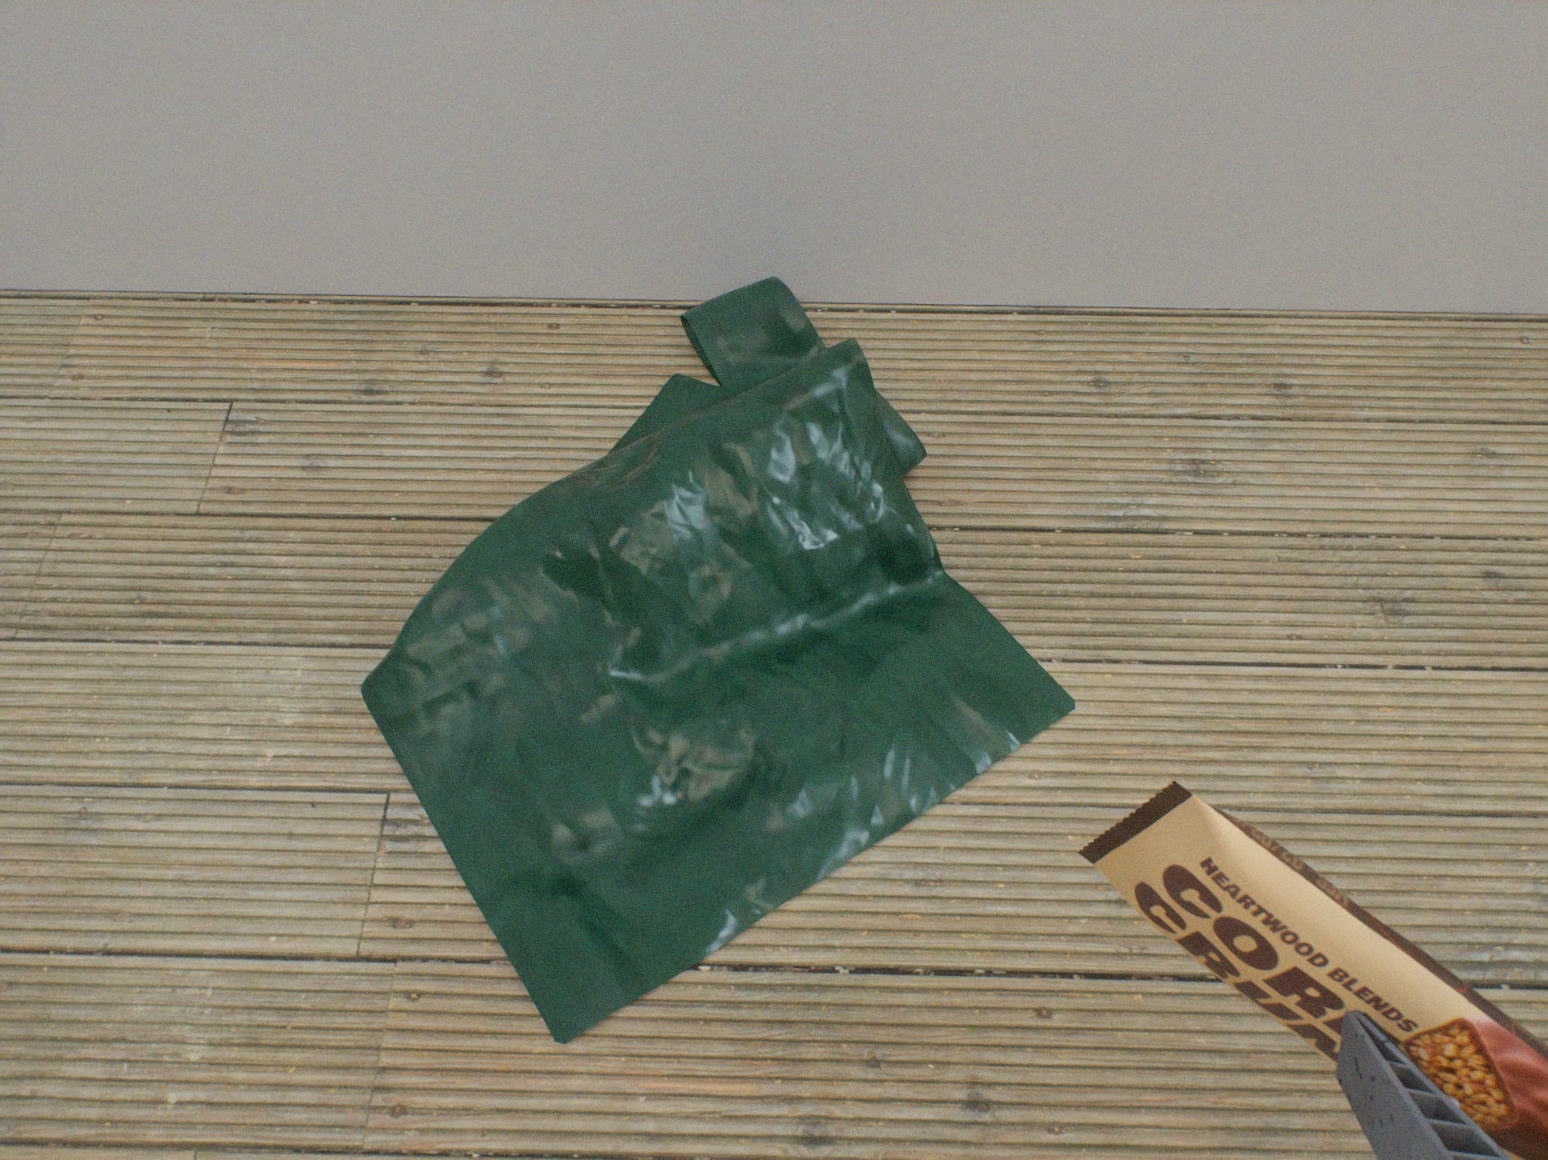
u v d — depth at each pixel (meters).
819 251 0.759
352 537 0.699
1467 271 0.759
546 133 0.701
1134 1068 0.554
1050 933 0.585
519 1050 0.558
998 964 0.577
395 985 0.573
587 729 0.621
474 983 0.573
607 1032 0.562
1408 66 0.659
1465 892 0.594
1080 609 0.674
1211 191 0.720
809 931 0.585
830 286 0.779
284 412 0.745
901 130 0.695
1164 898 0.329
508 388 0.754
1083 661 0.658
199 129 0.704
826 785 0.608
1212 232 0.742
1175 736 0.636
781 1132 0.541
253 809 0.617
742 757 0.616
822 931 0.585
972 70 0.666
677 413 0.739
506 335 0.776
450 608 0.624
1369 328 0.778
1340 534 0.699
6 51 0.671
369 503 0.711
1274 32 0.646
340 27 0.656
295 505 0.711
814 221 0.742
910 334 0.776
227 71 0.677
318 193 0.735
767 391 0.644
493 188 0.730
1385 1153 0.282
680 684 0.637
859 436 0.654
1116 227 0.741
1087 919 0.588
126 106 0.694
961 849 0.606
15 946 0.582
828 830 0.601
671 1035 0.561
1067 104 0.680
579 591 0.632
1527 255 0.749
